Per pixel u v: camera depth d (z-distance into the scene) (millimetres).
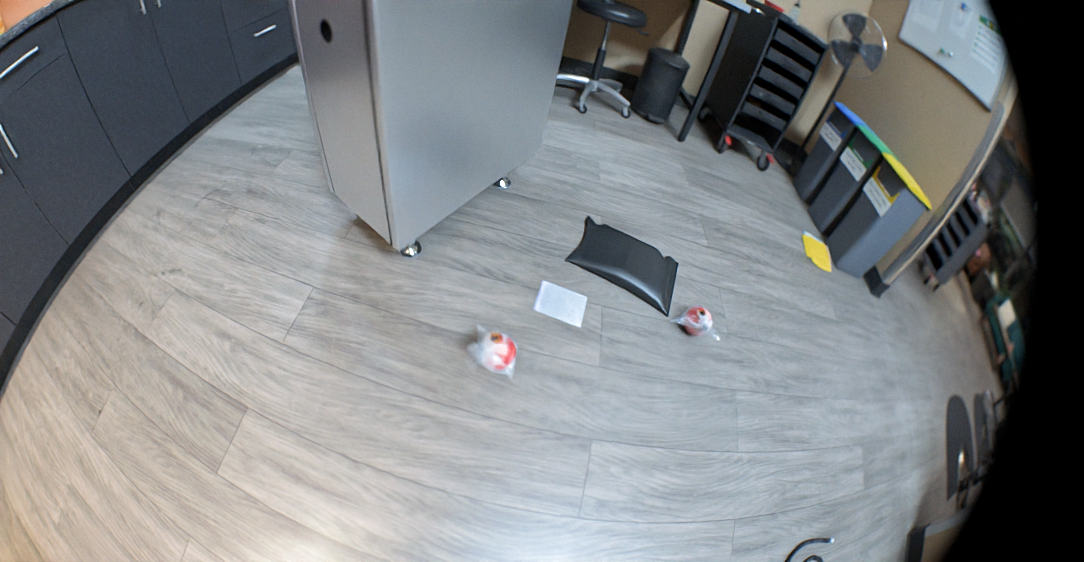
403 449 614
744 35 1151
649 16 1503
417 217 783
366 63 480
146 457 496
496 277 907
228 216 1016
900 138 655
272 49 1621
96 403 538
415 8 440
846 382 609
